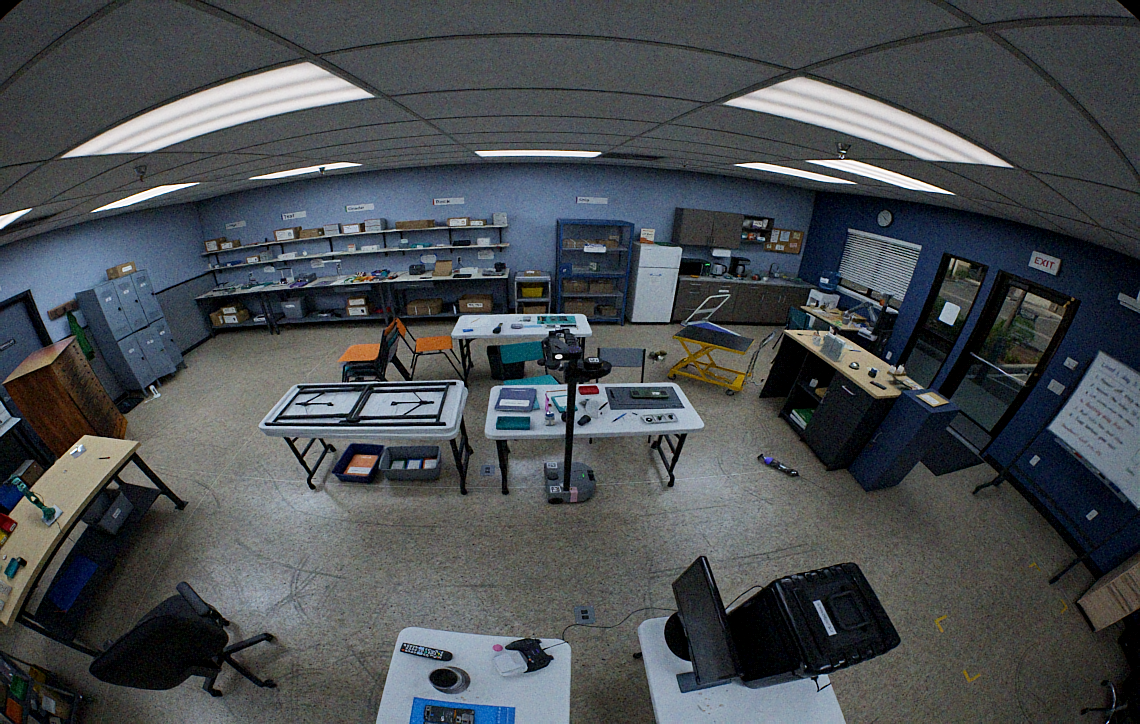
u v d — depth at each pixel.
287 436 2.041
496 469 2.793
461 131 2.054
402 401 2.365
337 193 4.552
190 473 2.362
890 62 0.448
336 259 4.929
